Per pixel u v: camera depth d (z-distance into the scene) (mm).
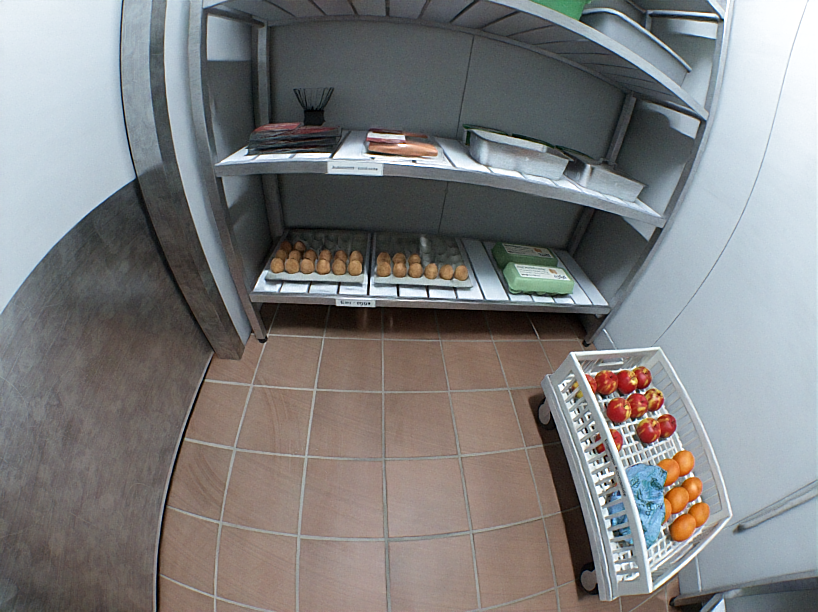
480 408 806
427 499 602
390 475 640
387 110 778
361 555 488
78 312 282
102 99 222
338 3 421
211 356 784
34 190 140
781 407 230
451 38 620
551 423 710
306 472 617
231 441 635
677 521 347
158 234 492
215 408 694
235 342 790
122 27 158
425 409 790
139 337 459
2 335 101
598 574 350
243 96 637
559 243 1167
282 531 499
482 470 666
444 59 668
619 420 577
